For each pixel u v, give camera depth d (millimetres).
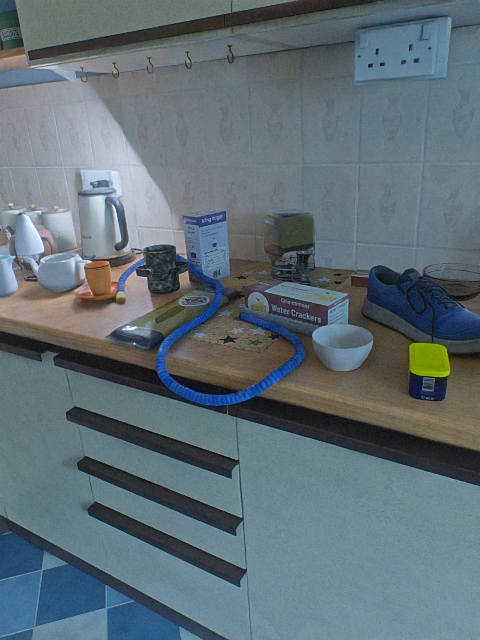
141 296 1196
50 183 1755
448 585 774
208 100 1325
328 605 934
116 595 1454
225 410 850
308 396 750
